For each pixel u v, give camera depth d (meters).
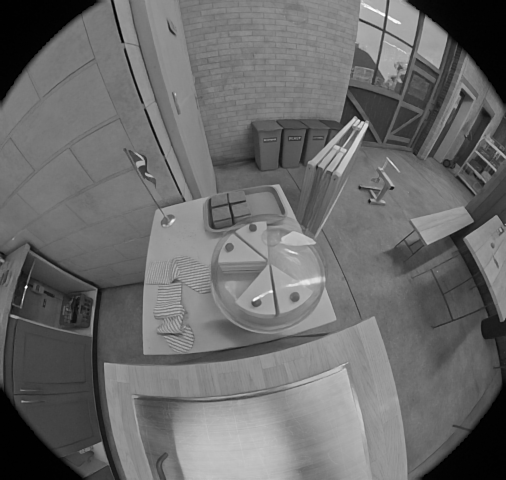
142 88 0.306
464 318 0.827
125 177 0.519
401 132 2.260
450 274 1.114
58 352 0.550
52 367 0.449
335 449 0.145
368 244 1.402
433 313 0.957
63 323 0.853
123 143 0.411
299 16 0.684
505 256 0.394
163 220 0.617
